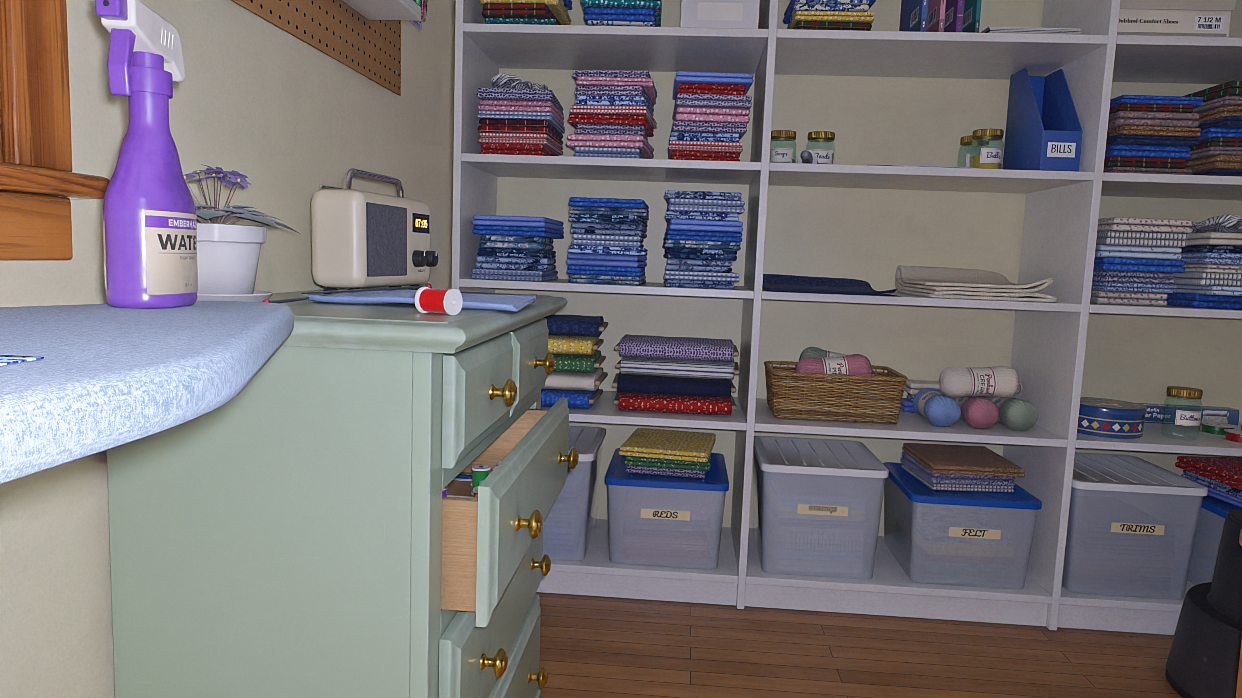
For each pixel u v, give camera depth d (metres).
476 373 0.924
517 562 1.009
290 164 1.259
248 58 1.127
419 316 0.880
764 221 2.040
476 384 0.926
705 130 2.064
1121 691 1.801
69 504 0.833
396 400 0.828
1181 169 2.002
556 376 2.177
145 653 0.879
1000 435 2.063
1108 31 1.935
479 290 2.326
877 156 2.403
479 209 2.285
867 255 2.436
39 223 0.762
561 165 2.091
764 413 2.240
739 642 1.964
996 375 2.124
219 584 0.864
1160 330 2.396
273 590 0.860
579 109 2.078
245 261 0.883
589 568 2.171
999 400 2.192
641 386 2.145
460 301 0.922
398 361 0.823
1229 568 1.751
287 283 1.267
